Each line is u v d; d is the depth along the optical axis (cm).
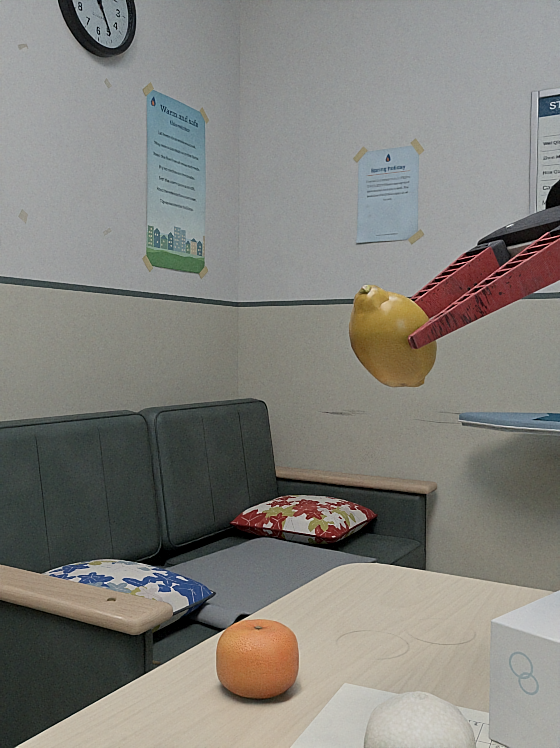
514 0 218.4
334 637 64.9
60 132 195.7
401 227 237.7
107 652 115.1
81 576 146.5
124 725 49.4
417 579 81.7
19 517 156.3
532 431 187.4
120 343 217.4
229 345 266.3
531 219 51.1
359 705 52.3
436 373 233.2
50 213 193.4
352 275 247.1
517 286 42.7
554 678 44.4
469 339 227.6
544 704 44.9
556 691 44.3
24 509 157.7
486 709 52.0
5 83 180.3
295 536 208.8
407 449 238.7
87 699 117.6
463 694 54.3
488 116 223.1
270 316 263.7
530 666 45.6
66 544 166.2
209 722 49.9
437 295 48.9
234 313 268.6
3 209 180.7
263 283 264.8
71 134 199.0
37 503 160.8
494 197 222.7
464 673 57.9
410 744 41.6
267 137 262.5
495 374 223.9
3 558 151.6
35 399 190.7
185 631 147.4
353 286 247.0
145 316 226.7
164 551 202.0
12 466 156.5
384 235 240.6
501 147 221.3
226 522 219.7
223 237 261.4
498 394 223.5
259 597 161.7
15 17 182.4
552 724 44.6
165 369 235.6
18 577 130.2
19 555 155.0
